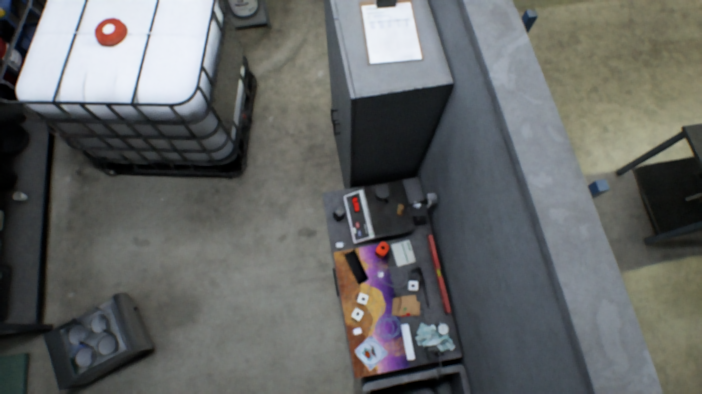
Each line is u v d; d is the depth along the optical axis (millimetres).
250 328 2978
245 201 3299
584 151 3468
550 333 1151
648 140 3508
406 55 1613
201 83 2426
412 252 2285
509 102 1208
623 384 955
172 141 2765
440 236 2184
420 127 1902
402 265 2262
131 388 2835
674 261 3158
